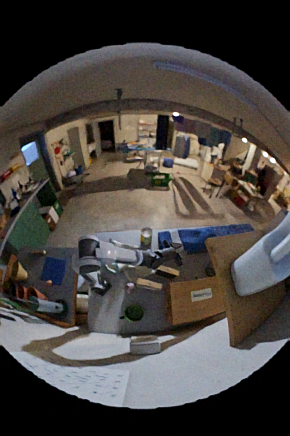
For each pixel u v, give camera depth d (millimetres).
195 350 145
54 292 500
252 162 2581
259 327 86
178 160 4061
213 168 2705
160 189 2779
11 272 407
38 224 1404
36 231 1345
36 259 627
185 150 2407
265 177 2606
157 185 2855
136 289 574
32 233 1243
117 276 620
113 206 2326
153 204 2379
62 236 1798
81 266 240
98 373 60
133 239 793
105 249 294
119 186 2858
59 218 2099
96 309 480
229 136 1334
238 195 2620
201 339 204
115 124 4178
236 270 186
